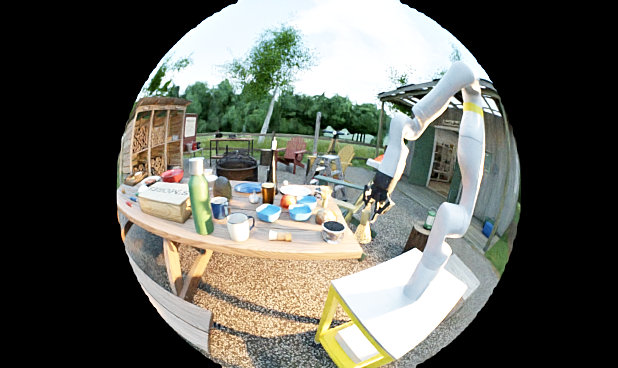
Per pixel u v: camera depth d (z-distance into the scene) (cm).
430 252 38.2
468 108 27.4
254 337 69.2
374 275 54.9
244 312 88.0
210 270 116.6
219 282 107.7
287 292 116.1
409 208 311.4
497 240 166.9
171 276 47.8
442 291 41.7
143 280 30.4
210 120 3695.7
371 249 182.3
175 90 2744.6
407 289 43.9
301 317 94.6
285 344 69.4
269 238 59.9
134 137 131.1
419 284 39.9
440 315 30.6
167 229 49.3
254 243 57.7
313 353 64.6
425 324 29.4
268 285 119.6
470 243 182.3
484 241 178.4
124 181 63.6
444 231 34.0
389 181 51.6
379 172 53.2
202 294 88.4
